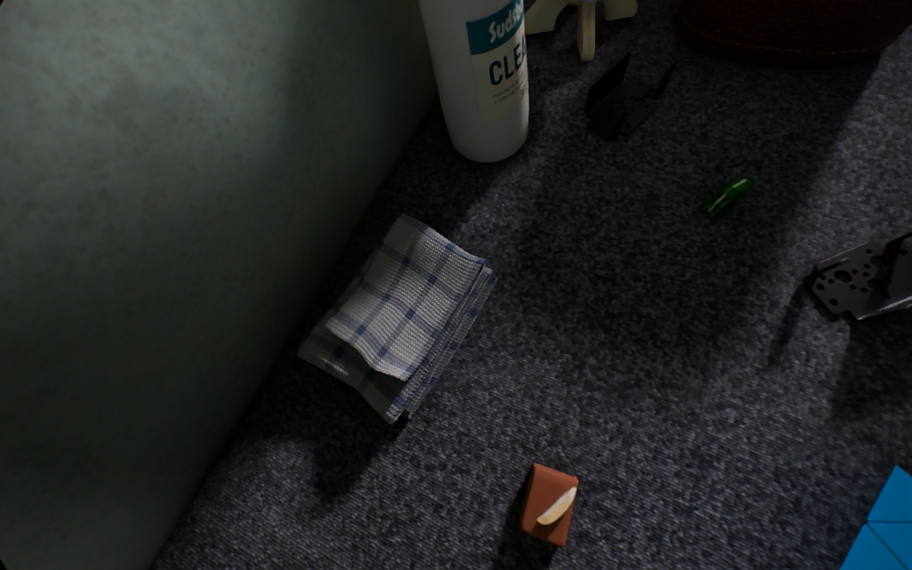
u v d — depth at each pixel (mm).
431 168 266
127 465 170
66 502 153
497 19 170
